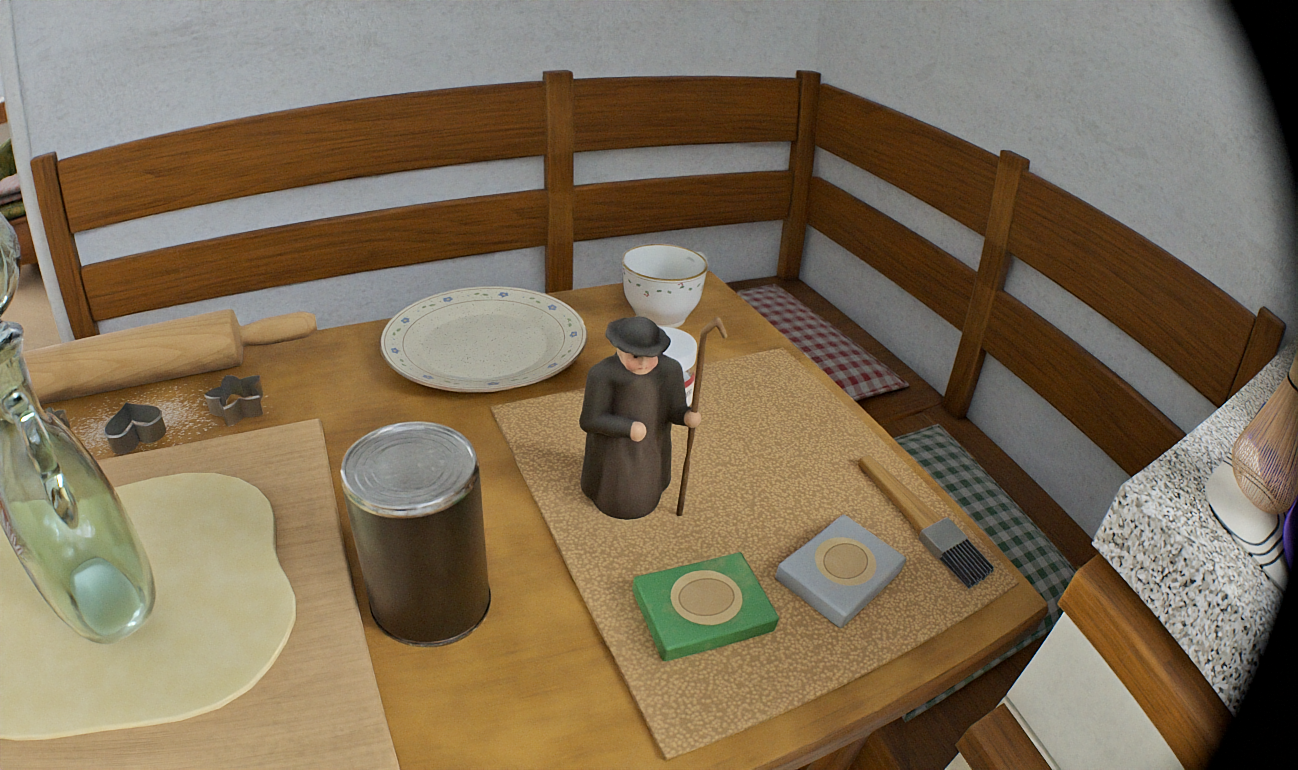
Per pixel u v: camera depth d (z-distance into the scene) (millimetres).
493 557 477
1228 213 487
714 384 635
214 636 389
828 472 528
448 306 747
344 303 1250
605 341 709
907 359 1178
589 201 1238
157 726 335
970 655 370
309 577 440
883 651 382
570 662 403
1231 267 497
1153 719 201
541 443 573
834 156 1274
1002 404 956
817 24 1211
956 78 915
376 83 1076
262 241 1112
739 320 740
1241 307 469
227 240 1093
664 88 1166
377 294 1260
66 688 341
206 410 625
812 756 345
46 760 299
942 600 408
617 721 366
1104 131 663
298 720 349
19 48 852
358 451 398
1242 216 465
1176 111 531
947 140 931
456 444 403
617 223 1273
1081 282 731
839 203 1236
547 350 682
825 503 499
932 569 432
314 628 405
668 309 700
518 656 408
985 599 402
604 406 463
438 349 691
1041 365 826
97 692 343
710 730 352
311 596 427
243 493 500
